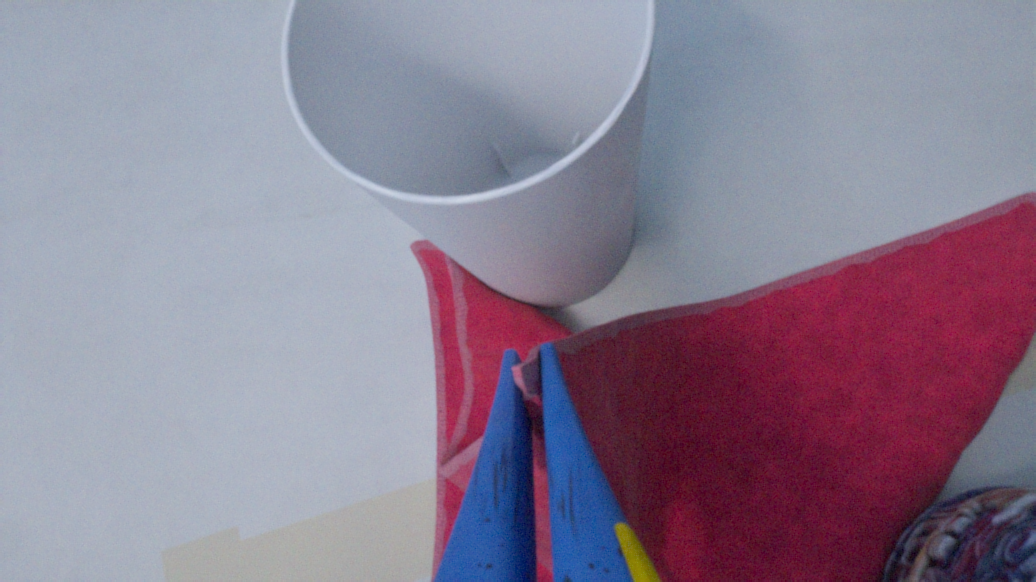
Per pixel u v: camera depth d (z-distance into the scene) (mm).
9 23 401
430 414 311
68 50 390
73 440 336
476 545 141
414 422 311
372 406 316
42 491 333
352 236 336
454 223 188
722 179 313
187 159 361
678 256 308
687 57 328
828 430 275
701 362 284
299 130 354
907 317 282
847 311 287
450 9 237
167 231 354
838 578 252
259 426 322
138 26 386
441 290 320
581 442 156
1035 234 280
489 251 215
